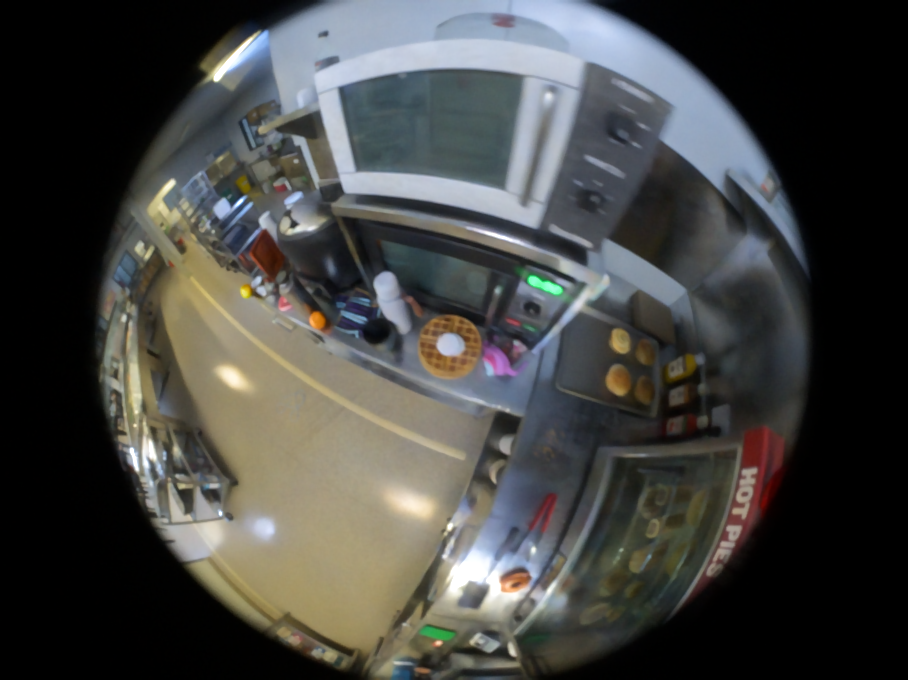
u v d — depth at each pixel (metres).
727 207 0.235
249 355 1.515
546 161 0.216
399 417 1.396
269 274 0.720
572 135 0.167
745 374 0.244
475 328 0.640
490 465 1.087
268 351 1.543
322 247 0.520
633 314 0.728
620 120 0.109
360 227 0.467
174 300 1.832
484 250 0.417
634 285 0.801
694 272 0.537
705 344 0.483
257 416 1.291
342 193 0.544
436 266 0.534
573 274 0.338
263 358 1.514
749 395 0.204
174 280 2.092
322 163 0.772
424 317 0.694
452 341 0.593
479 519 0.481
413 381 1.285
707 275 0.494
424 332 0.633
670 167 0.312
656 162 0.334
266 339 1.592
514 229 0.345
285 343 1.585
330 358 1.550
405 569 0.890
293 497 1.051
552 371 0.628
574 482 0.482
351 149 0.276
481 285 0.537
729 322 0.358
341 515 1.051
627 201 0.205
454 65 0.123
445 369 0.592
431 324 0.643
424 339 0.626
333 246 0.539
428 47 0.099
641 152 0.135
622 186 0.191
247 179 3.191
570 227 0.292
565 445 0.533
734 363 0.307
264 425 1.269
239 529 0.734
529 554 0.381
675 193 0.370
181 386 1.240
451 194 0.323
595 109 0.121
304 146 0.672
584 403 0.584
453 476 1.239
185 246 2.580
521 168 0.241
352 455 1.261
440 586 0.372
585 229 0.282
